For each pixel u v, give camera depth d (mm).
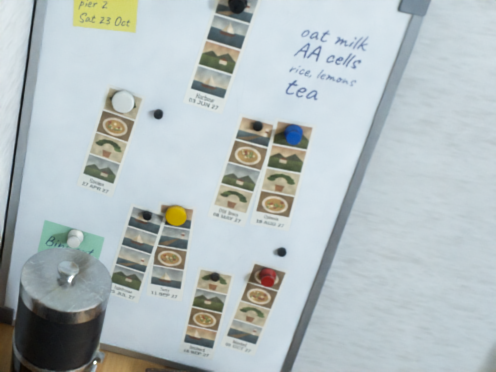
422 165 1020
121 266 1134
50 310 945
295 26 938
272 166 1022
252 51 961
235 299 1124
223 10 945
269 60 962
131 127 1035
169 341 1178
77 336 973
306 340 1215
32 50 1010
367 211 1072
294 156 1011
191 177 1051
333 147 996
